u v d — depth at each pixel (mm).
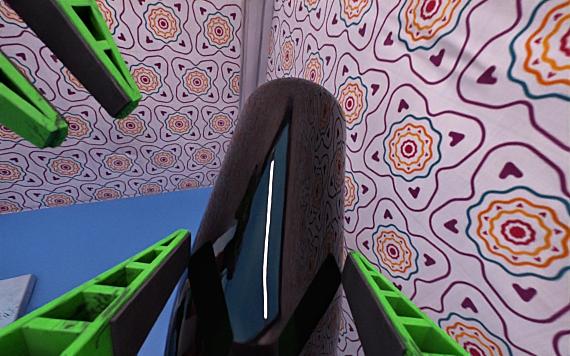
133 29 330
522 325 126
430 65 150
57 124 57
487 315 141
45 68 322
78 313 57
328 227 103
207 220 105
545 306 116
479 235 139
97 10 67
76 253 403
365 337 75
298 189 102
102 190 479
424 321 65
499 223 129
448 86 142
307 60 282
